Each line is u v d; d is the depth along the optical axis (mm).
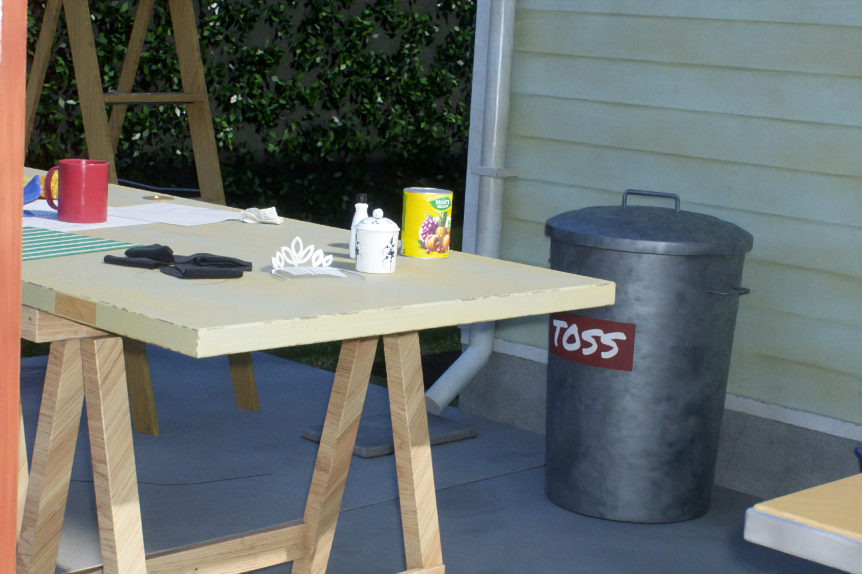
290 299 2101
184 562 2579
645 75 4248
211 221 2802
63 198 2686
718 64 4079
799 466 3989
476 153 4668
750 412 4068
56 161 7102
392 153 8518
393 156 8472
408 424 2561
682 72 4168
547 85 4478
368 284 2255
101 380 2176
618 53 4297
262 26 7788
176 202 3052
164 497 3780
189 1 4634
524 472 4174
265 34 7808
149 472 3974
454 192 8847
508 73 4498
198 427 4424
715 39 4087
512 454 4340
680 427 3765
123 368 2201
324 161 8185
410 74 8522
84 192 2677
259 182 7857
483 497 3933
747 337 4079
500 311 2237
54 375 2249
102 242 2485
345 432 2689
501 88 4496
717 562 3553
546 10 4473
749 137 4037
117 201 3014
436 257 2528
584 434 3801
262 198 7904
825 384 3937
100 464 2184
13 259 1160
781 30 3955
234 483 3924
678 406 3751
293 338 1979
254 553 2680
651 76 4235
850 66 3823
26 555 2334
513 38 4496
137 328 1958
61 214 2693
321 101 8120
